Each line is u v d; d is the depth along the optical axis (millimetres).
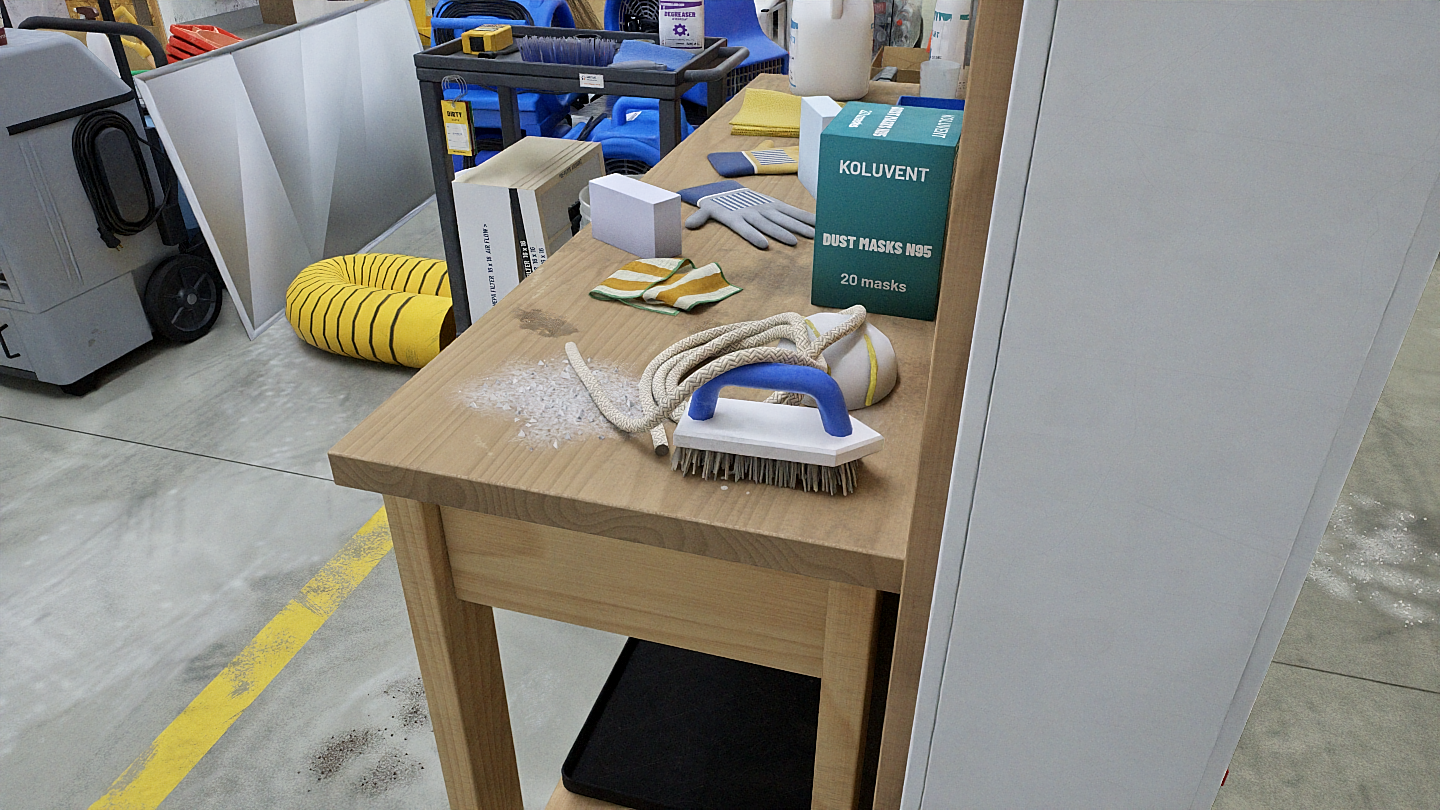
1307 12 335
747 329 948
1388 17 329
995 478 461
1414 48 331
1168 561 457
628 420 821
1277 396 404
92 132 2424
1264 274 382
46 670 1746
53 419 2472
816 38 1788
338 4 5005
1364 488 2243
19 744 1607
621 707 1397
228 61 2814
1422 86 336
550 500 776
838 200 1005
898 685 660
